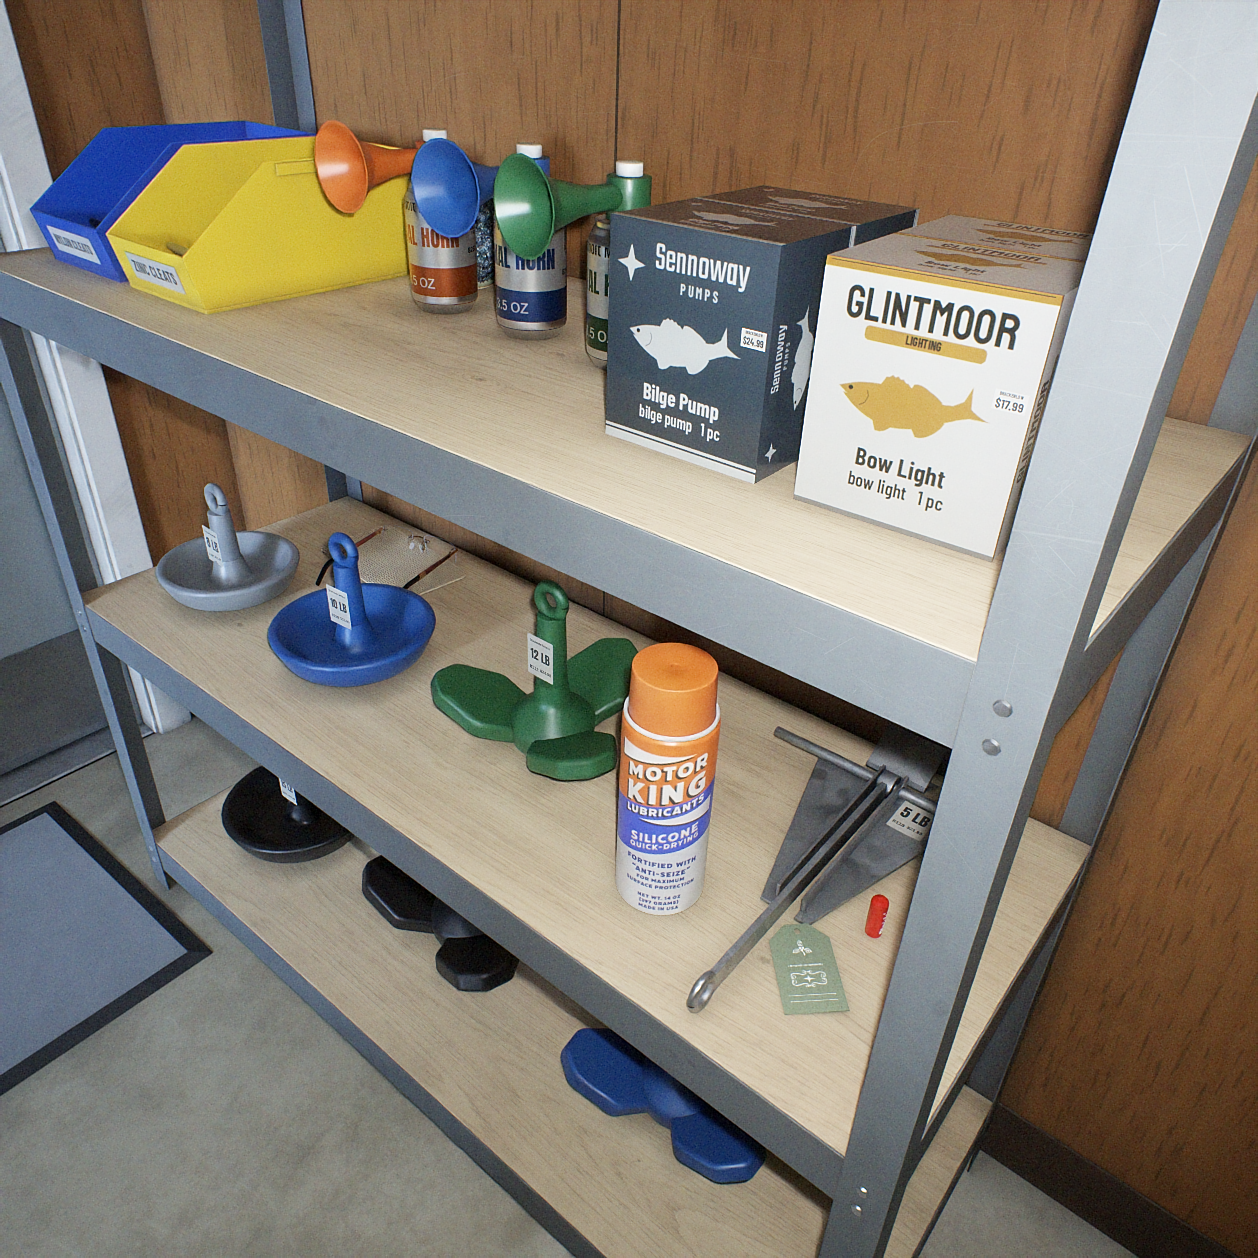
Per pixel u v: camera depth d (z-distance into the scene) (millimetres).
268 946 1376
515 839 966
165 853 1517
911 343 547
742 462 654
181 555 1332
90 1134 1249
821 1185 743
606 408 712
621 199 775
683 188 996
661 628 1270
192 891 1505
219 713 1149
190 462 1763
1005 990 838
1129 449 398
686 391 660
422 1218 1175
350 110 1261
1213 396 771
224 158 1039
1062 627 445
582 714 1071
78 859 1623
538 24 1031
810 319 633
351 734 1095
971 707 492
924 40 803
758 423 633
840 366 579
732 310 613
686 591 589
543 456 682
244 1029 1377
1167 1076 1046
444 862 938
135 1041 1358
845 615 522
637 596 619
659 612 612
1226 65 333
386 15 1159
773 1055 778
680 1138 1114
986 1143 1257
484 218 1014
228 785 1793
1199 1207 1088
